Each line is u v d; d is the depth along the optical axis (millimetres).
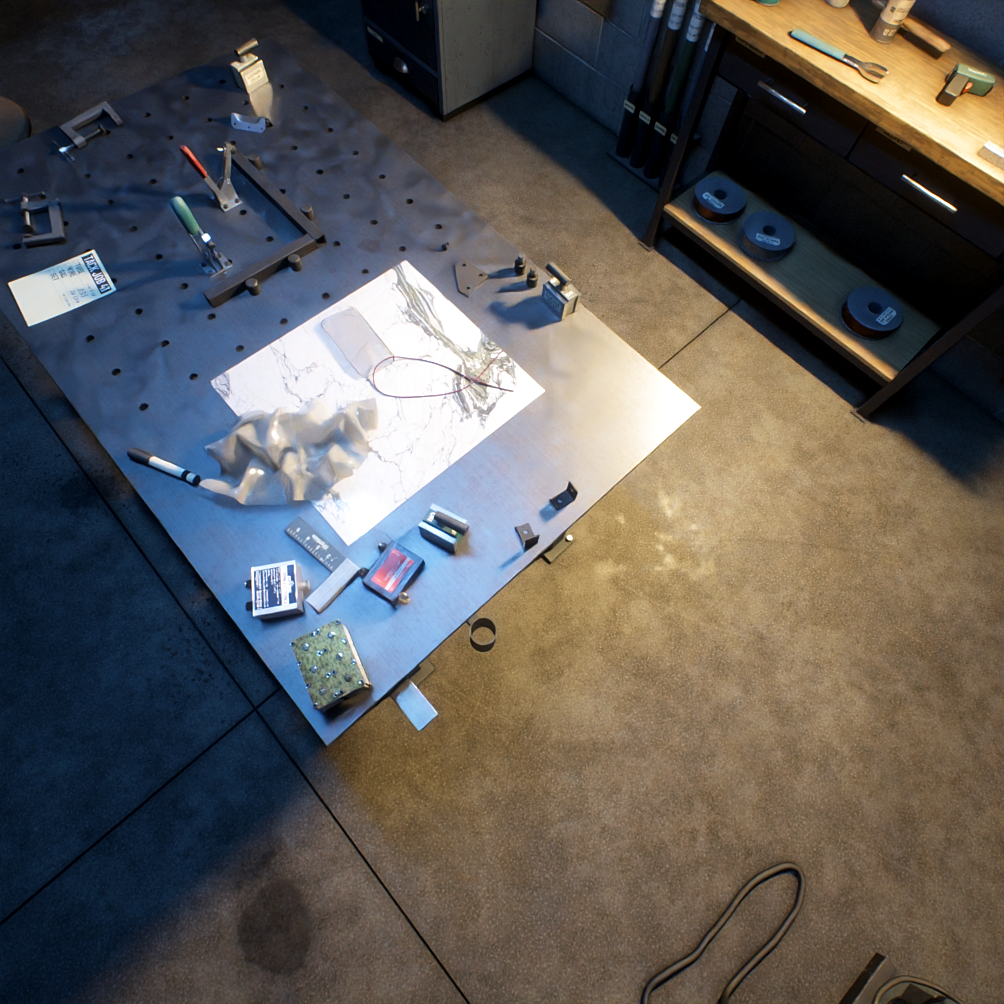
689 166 2546
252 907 1475
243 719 1651
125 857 1499
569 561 1893
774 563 1937
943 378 2292
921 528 2024
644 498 2001
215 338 1132
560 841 1577
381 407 1093
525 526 1016
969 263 1973
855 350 2039
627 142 2596
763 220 2188
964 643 1870
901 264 2139
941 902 1578
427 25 2338
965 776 1710
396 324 1171
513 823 1587
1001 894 1595
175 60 2746
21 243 1192
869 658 1831
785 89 1686
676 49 2267
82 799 1543
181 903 1468
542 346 1175
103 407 1057
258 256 1219
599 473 1070
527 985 1448
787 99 1660
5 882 1462
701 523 1977
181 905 1467
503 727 1681
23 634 1697
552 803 1612
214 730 1629
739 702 1752
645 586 1877
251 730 1635
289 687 890
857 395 2232
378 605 948
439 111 2663
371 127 1398
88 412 1051
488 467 1060
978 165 1427
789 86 1673
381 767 1620
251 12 2929
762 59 1682
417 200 1313
